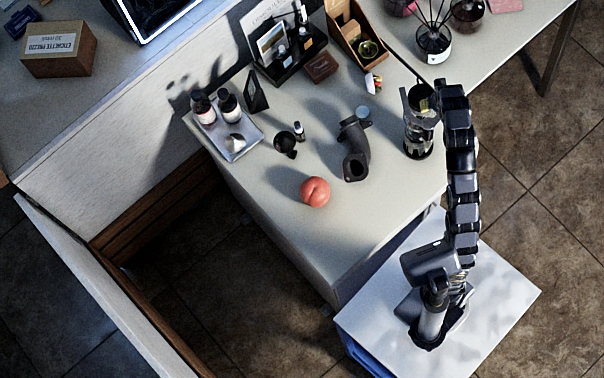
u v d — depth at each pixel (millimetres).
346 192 2197
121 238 2683
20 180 2042
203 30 2142
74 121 2060
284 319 2865
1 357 2912
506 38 2311
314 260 2142
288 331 2849
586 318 2757
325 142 2253
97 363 2873
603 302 2769
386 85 2294
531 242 2871
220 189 3057
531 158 2979
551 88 3067
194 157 2632
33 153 2041
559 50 2699
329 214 2181
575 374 2695
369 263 2346
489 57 2294
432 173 2192
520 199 2930
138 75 2087
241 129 2287
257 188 2226
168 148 2488
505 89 3084
